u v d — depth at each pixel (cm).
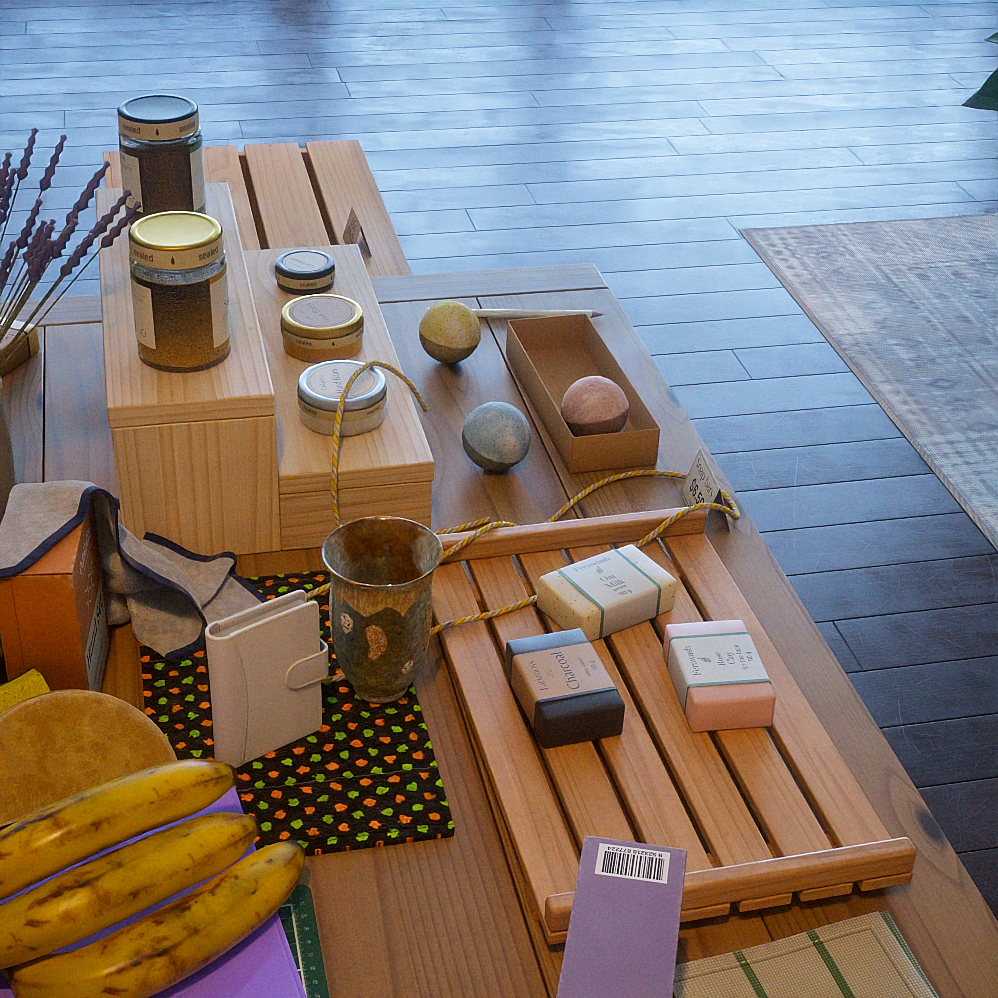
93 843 91.2
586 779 106.2
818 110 456.3
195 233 120.6
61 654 107.0
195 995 91.7
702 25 515.4
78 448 140.9
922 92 471.6
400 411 134.2
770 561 130.8
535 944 97.5
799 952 97.2
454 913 99.2
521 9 522.2
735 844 101.9
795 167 421.3
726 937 98.4
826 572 274.6
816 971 96.1
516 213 391.2
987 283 367.7
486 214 390.1
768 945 97.6
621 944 82.0
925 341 343.5
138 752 104.5
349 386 129.5
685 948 97.6
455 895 100.4
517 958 96.5
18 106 436.9
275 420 123.0
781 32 512.4
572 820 103.2
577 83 467.4
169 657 116.5
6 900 97.2
